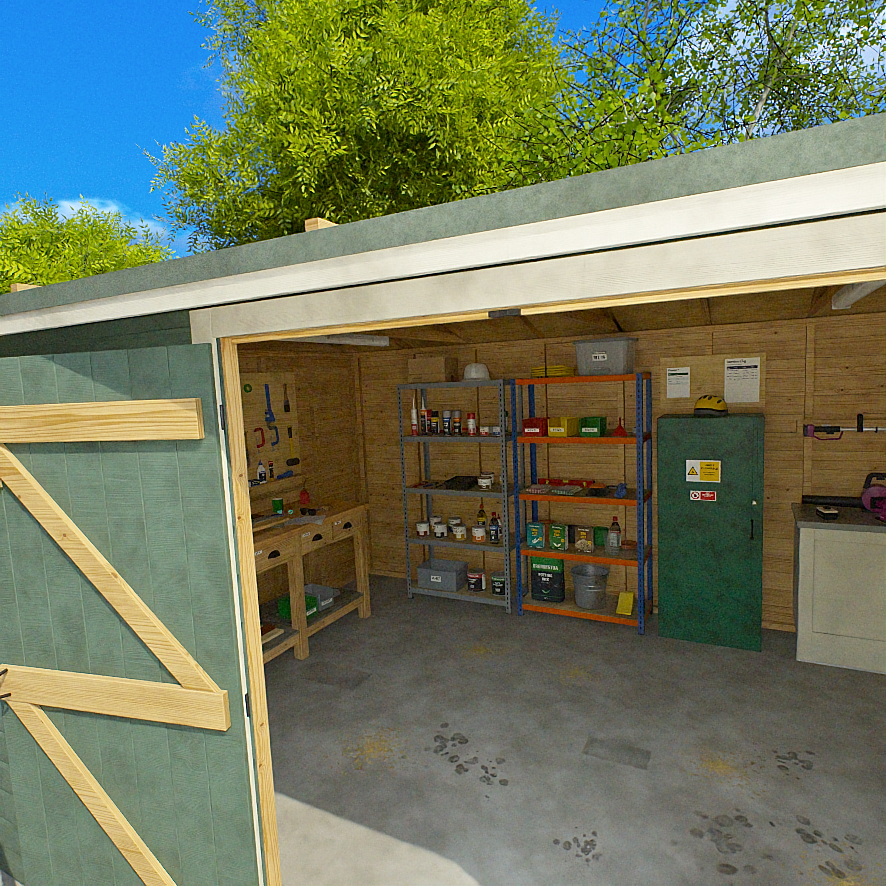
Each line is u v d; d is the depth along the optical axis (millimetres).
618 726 2994
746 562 3663
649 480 4278
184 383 1365
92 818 1614
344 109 10158
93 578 1484
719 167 701
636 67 9101
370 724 3111
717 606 3773
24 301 1413
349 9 11516
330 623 4458
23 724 1644
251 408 4264
